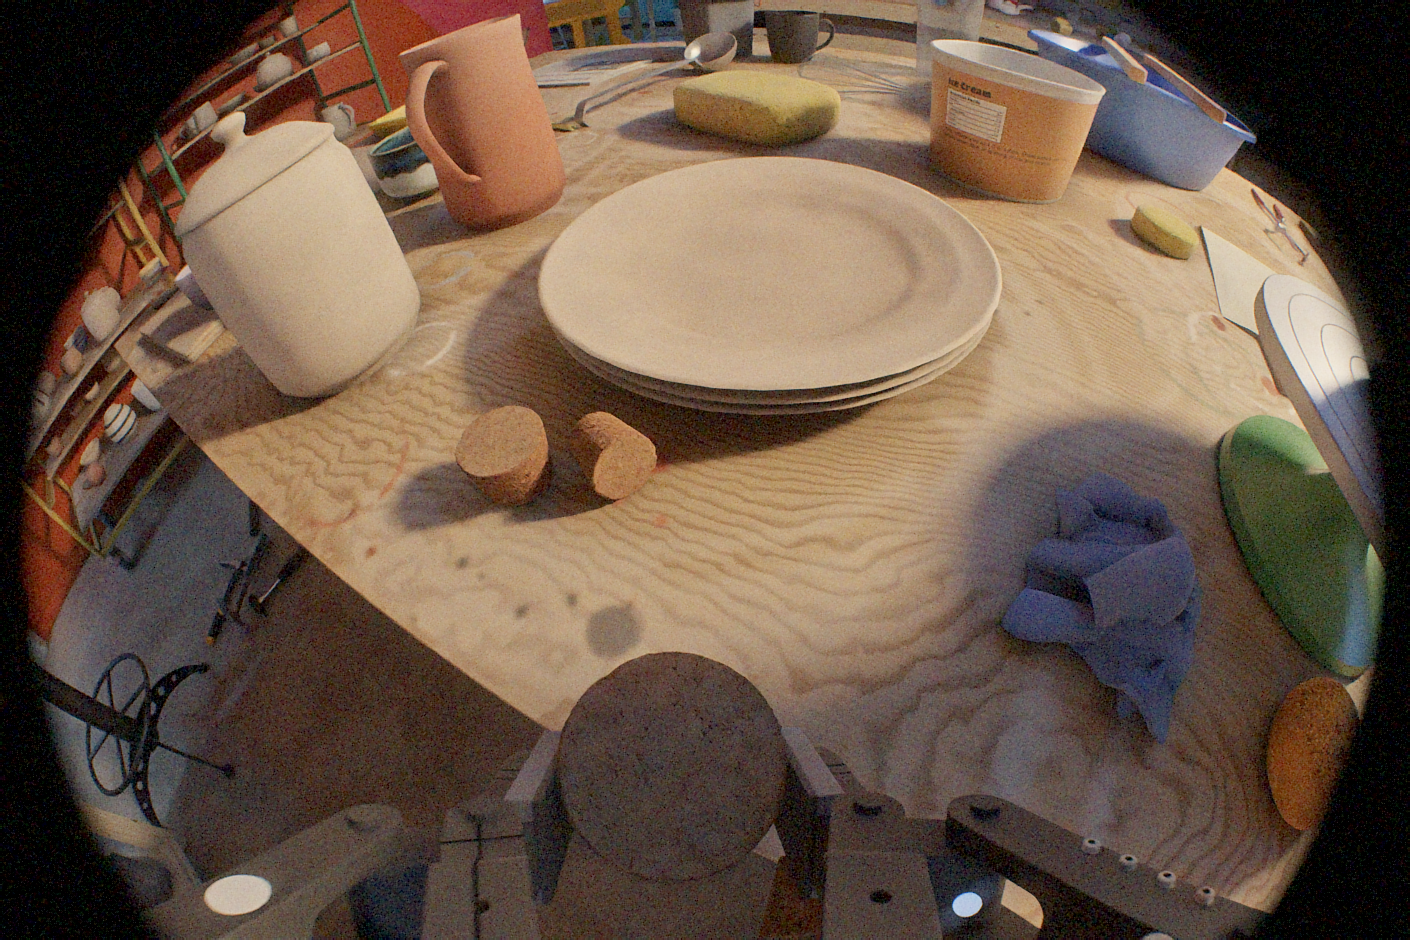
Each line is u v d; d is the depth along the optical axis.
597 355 0.258
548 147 0.403
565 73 0.800
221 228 0.205
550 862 0.086
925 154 0.465
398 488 0.277
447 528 0.259
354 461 0.293
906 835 0.069
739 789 0.098
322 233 0.249
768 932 0.095
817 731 0.193
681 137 0.523
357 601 1.295
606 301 0.296
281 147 0.208
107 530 1.609
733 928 0.855
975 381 0.281
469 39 0.289
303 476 0.293
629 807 0.095
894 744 0.188
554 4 3.337
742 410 0.249
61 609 1.403
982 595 0.215
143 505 1.645
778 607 0.222
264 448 0.314
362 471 0.288
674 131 0.538
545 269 0.311
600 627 0.223
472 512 0.263
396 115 0.786
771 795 0.098
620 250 0.335
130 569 1.445
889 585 0.222
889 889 0.051
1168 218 0.352
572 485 0.266
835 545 0.235
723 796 0.097
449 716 1.115
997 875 0.068
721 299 0.304
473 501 0.267
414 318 0.347
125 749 1.069
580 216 0.348
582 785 0.096
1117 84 0.381
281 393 0.346
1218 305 0.319
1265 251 0.386
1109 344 0.294
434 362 0.335
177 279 0.397
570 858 0.944
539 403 0.300
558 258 0.319
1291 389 0.141
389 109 1.684
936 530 0.234
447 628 0.229
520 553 0.247
